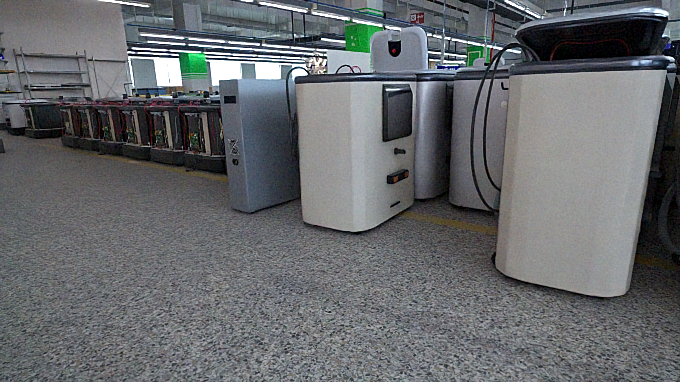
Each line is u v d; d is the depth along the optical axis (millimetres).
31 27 8479
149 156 3905
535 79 1126
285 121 2239
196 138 3373
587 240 1142
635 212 1103
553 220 1179
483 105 1900
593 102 1060
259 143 2114
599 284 1157
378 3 10307
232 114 2036
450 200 2142
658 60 994
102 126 4518
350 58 8361
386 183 1839
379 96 1687
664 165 2064
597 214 1114
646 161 1070
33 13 8474
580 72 1061
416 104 2117
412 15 11894
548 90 1111
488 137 1917
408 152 2000
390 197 1891
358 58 8562
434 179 2234
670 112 1625
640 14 993
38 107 6165
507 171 1254
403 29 3197
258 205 2167
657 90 1021
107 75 9753
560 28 1158
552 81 1101
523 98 1160
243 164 2068
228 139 2095
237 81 1958
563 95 1094
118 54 9882
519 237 1249
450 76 2211
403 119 1850
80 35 9197
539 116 1138
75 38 9128
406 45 3213
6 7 8121
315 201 1812
